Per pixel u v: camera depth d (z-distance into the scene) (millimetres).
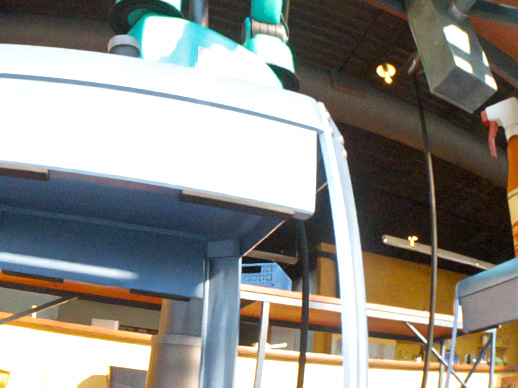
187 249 549
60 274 529
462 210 6552
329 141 250
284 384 4254
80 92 260
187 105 257
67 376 4320
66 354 4368
